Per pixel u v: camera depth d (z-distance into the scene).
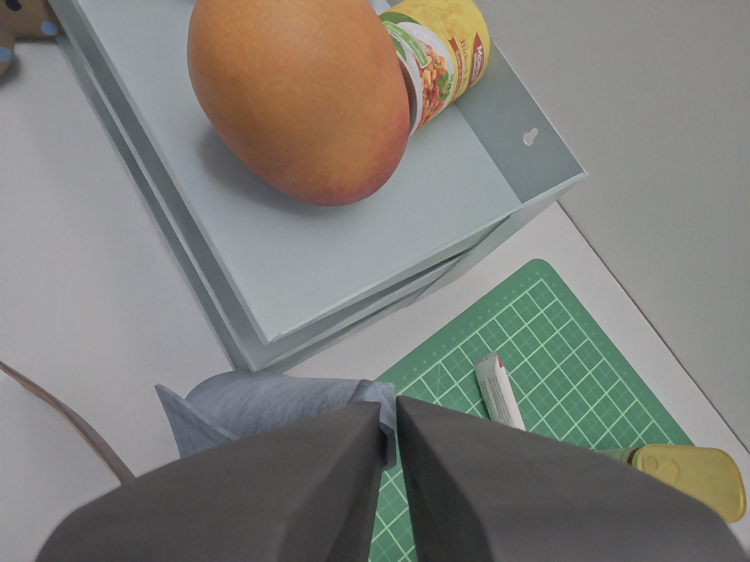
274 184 0.285
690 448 0.451
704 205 0.483
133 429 0.410
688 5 0.420
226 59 0.215
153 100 0.315
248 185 0.318
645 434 0.538
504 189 0.419
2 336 0.407
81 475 0.391
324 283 0.313
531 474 0.056
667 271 0.544
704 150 0.460
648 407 0.550
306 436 0.076
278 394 0.181
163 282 0.455
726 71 0.420
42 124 0.472
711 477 0.447
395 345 0.496
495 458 0.062
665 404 0.561
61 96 0.486
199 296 0.448
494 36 0.578
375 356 0.487
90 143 0.479
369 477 0.097
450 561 0.082
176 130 0.313
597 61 0.499
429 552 0.083
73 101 0.488
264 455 0.066
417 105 0.324
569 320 0.559
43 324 0.418
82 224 0.452
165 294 0.452
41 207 0.448
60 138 0.472
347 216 0.341
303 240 0.319
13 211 0.440
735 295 0.499
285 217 0.320
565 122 0.557
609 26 0.475
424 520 0.088
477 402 0.497
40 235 0.440
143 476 0.057
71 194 0.458
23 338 0.411
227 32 0.213
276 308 0.293
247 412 0.208
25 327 0.414
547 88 0.555
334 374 0.470
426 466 0.075
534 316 0.548
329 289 0.313
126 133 0.390
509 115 0.394
